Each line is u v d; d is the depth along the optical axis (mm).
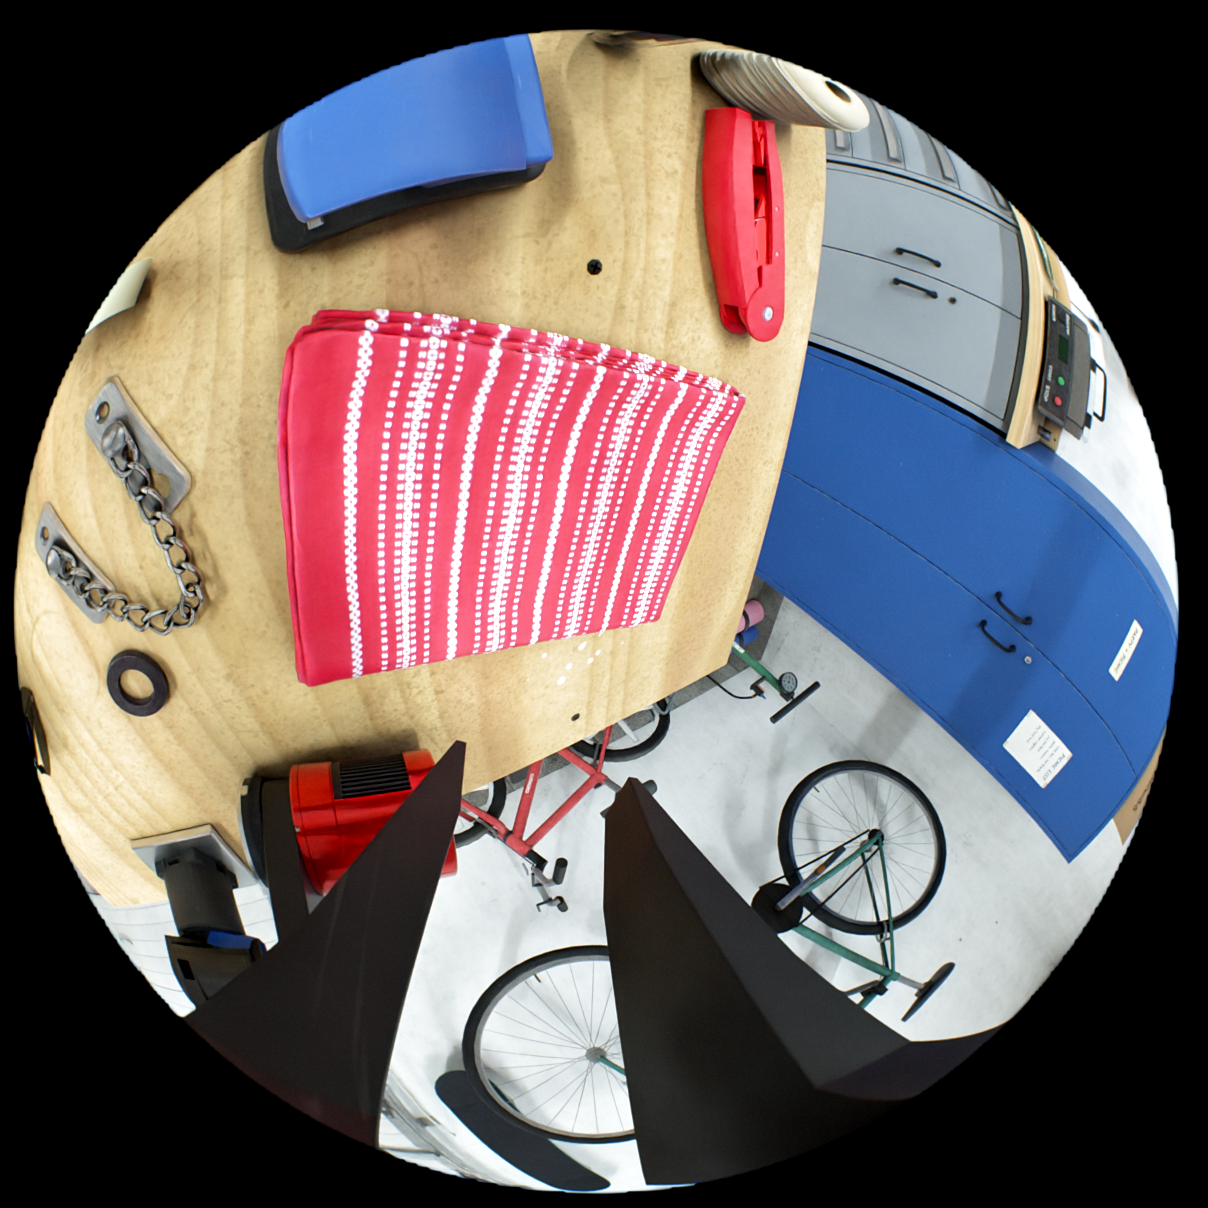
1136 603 540
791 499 1454
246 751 225
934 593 1122
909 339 917
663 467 269
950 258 689
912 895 1474
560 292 188
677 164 166
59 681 120
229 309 115
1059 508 725
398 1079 912
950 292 749
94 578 122
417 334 154
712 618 418
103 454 99
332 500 172
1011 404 750
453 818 53
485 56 58
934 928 1334
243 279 111
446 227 144
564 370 192
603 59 100
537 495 234
